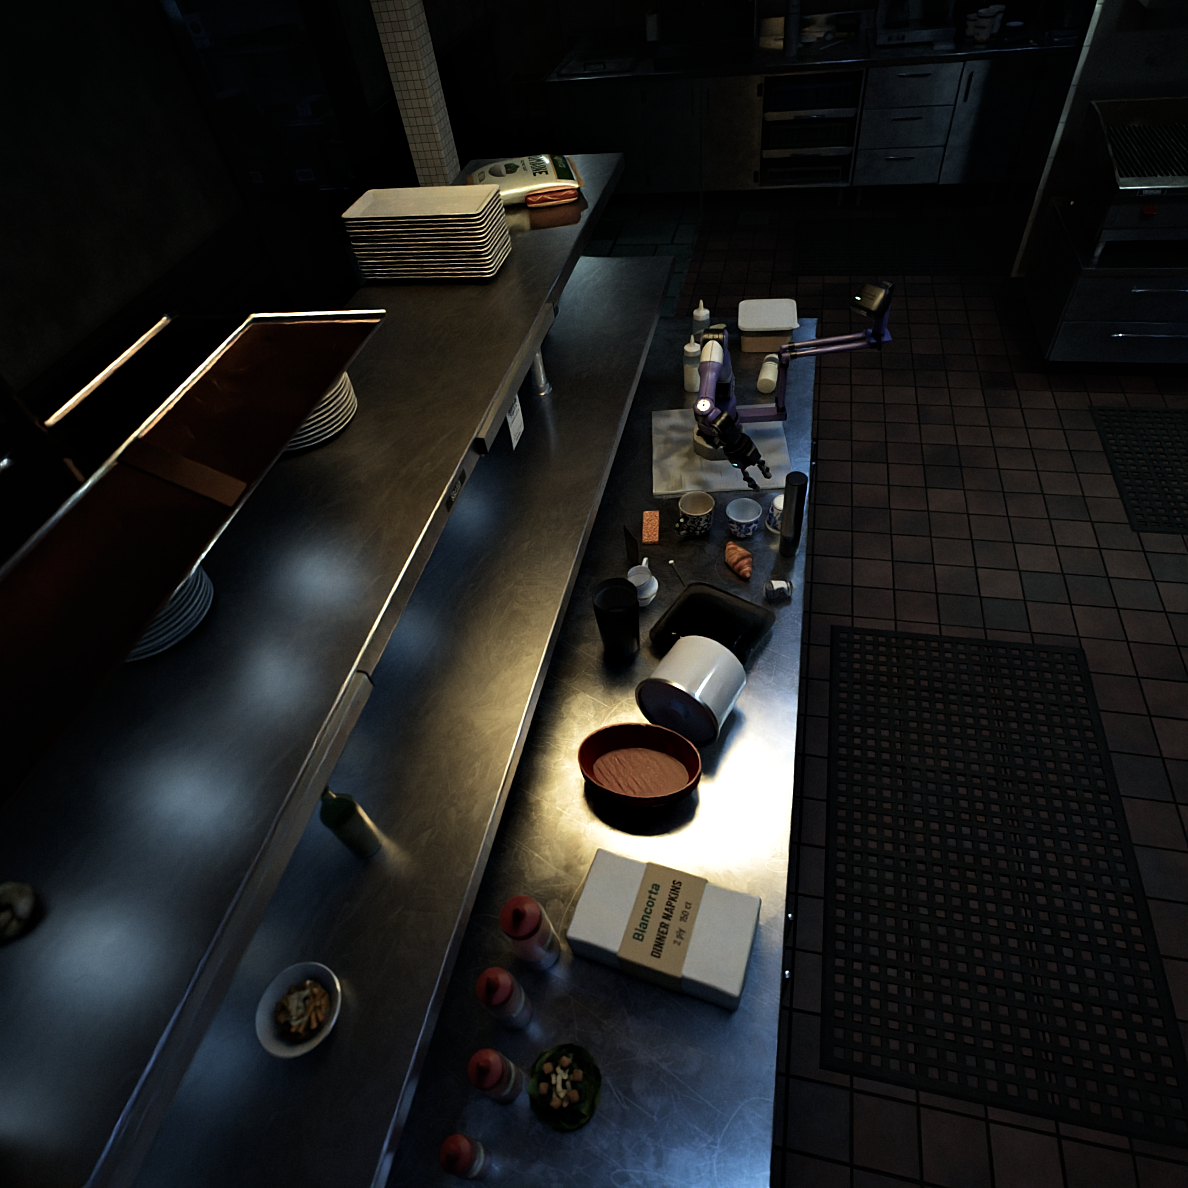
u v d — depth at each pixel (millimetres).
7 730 699
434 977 1089
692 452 2163
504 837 1460
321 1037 1020
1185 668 2556
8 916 844
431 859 1210
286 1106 1000
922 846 2249
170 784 967
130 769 989
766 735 1545
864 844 2274
